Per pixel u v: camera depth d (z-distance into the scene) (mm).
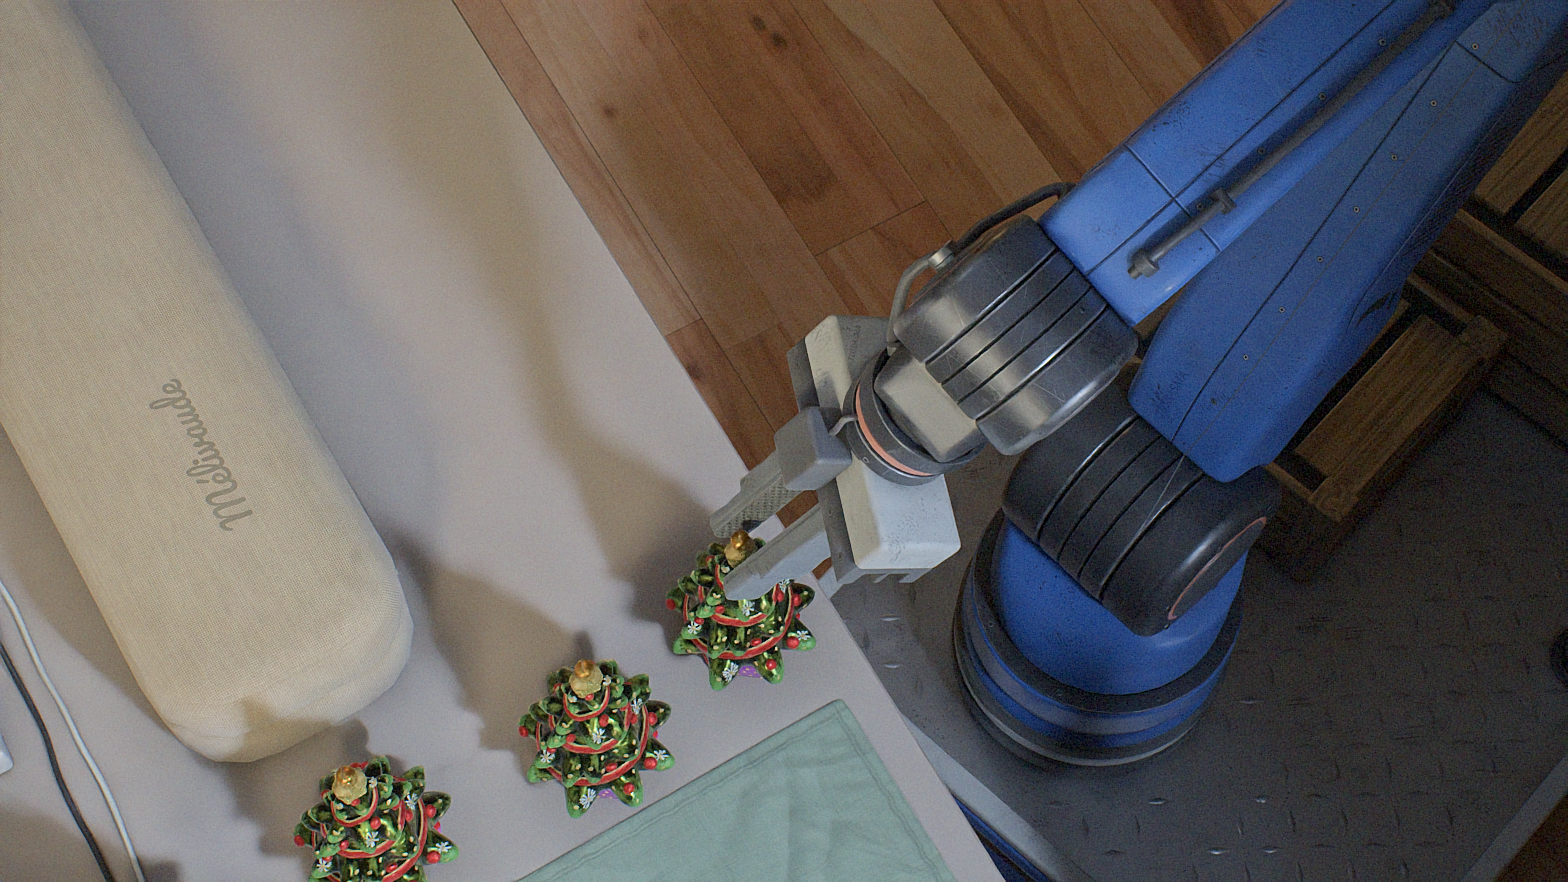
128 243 1477
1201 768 1945
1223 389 1560
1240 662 1983
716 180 2475
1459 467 2058
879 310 2417
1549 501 2047
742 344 2398
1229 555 1641
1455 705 1971
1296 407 1574
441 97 1645
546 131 2496
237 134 1630
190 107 1638
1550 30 1363
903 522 1216
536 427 1545
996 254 1118
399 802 1346
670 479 1531
